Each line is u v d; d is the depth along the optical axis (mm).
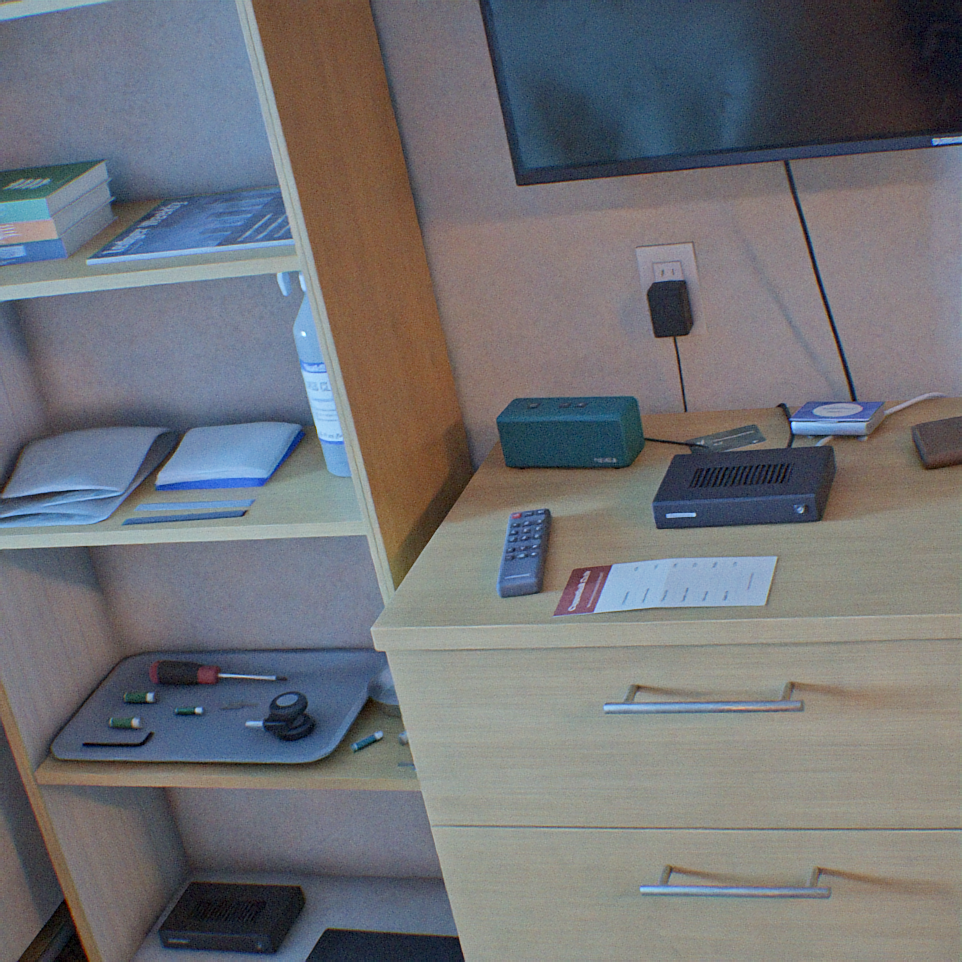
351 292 2237
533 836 2170
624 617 2008
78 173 2380
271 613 2743
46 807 2656
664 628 1987
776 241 2323
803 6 2040
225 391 2602
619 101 2148
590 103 2160
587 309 2436
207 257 2223
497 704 2104
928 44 2018
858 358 2357
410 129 2398
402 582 2177
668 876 2119
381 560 2300
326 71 2199
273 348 2550
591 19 2116
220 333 2564
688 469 2202
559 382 2493
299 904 2849
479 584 2136
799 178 2279
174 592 2779
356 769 2485
